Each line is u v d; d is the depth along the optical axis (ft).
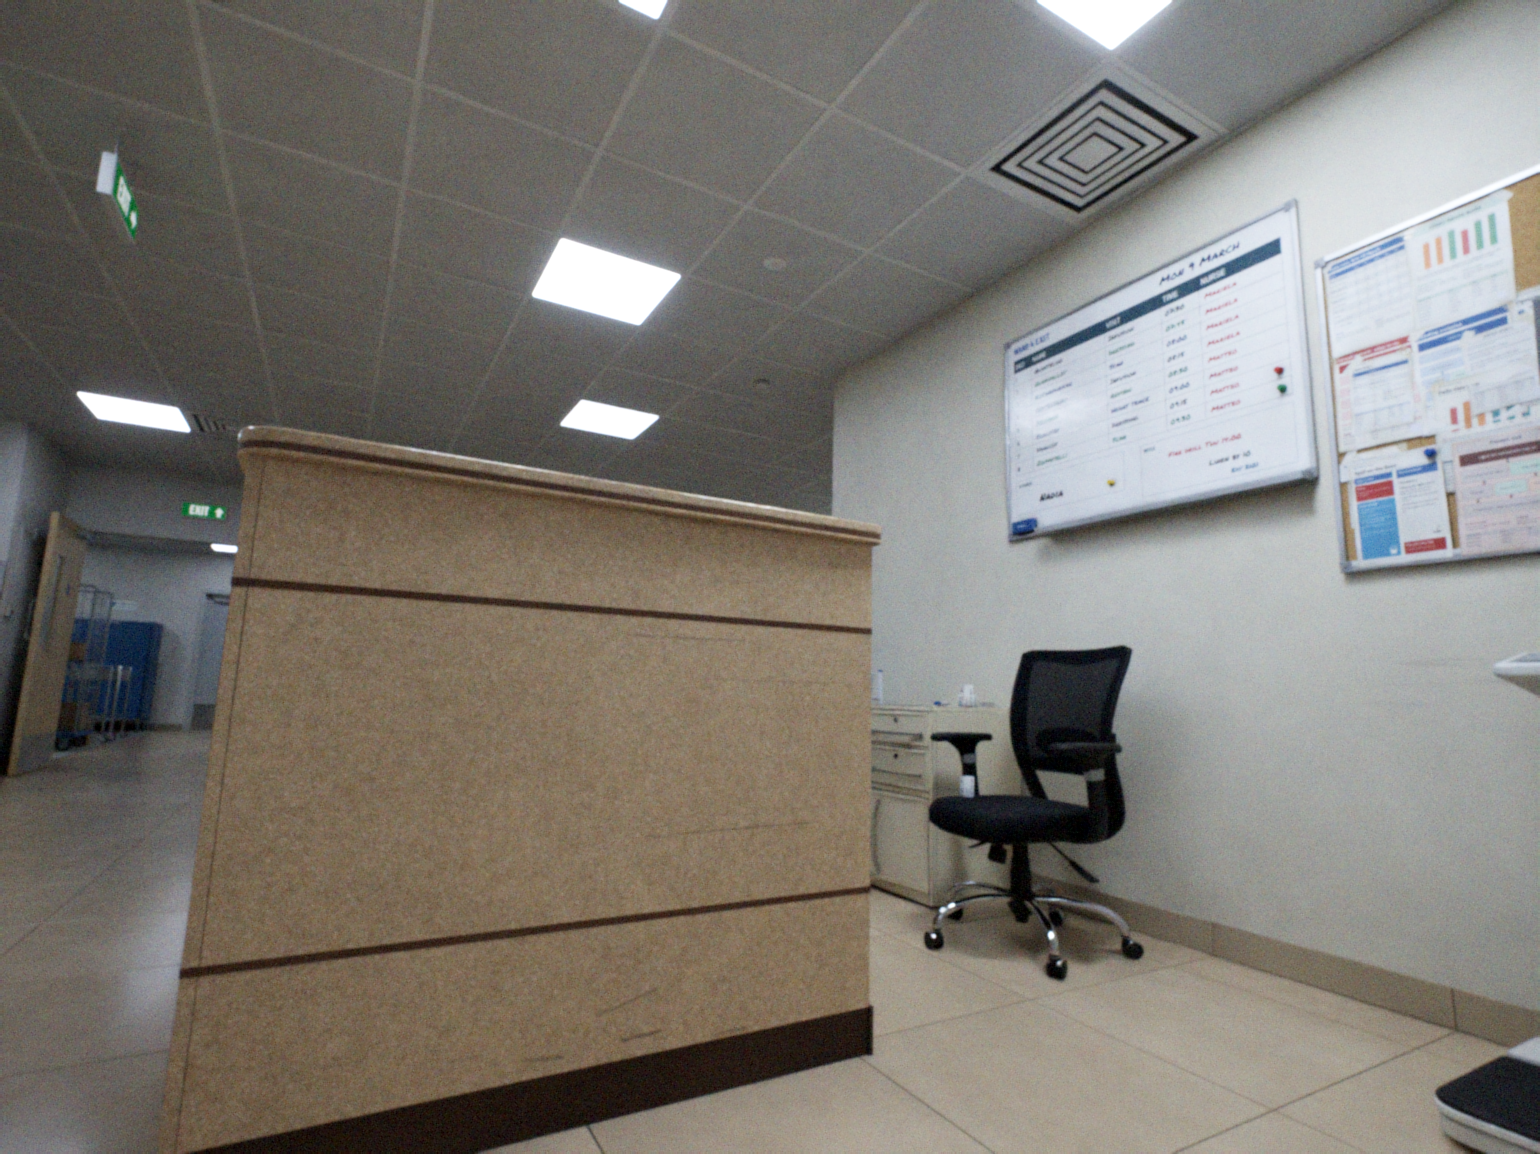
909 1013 6.231
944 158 9.040
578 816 4.668
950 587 11.850
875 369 14.158
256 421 18.857
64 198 10.243
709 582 5.287
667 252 11.142
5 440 19.111
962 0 7.000
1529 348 6.163
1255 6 6.980
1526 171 6.274
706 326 13.361
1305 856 7.256
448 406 17.521
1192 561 8.503
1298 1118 4.794
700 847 5.030
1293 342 7.754
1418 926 6.469
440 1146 4.127
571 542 4.844
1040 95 8.072
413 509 4.413
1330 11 7.010
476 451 20.818
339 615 4.167
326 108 8.526
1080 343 10.077
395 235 10.883
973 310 11.998
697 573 5.250
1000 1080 5.172
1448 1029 6.204
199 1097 3.647
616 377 15.643
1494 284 6.398
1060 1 6.975
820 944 5.384
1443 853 6.372
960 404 12.051
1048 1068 5.360
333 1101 3.902
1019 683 9.423
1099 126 8.455
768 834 5.284
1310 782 7.279
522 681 4.599
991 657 10.970
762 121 8.544
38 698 20.154
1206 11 7.044
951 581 11.843
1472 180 6.637
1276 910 7.428
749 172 9.386
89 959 6.931
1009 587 10.801
